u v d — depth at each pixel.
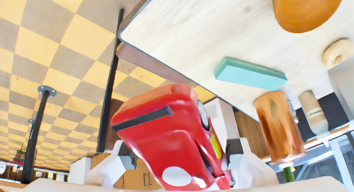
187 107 0.095
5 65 1.120
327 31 0.316
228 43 0.336
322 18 0.235
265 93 0.523
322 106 0.846
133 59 0.722
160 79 1.603
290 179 1.383
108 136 0.578
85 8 0.912
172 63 0.369
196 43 0.328
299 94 0.559
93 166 3.166
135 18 0.265
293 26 0.257
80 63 1.287
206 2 0.255
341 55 0.365
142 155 0.112
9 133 2.218
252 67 0.388
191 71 0.398
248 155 0.113
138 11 0.255
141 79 1.569
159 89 0.105
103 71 1.409
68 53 1.178
